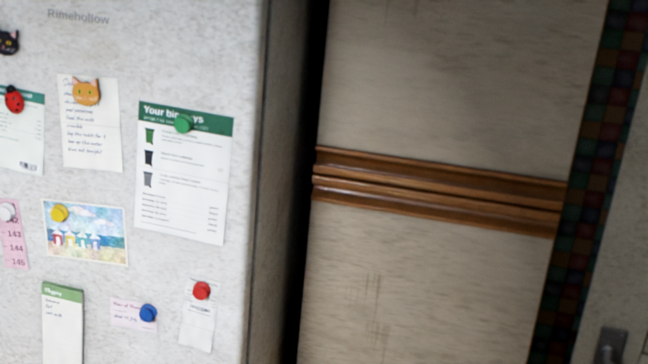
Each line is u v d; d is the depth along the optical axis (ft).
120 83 5.497
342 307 6.671
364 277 6.509
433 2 5.569
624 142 6.659
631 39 6.357
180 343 6.157
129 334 6.283
